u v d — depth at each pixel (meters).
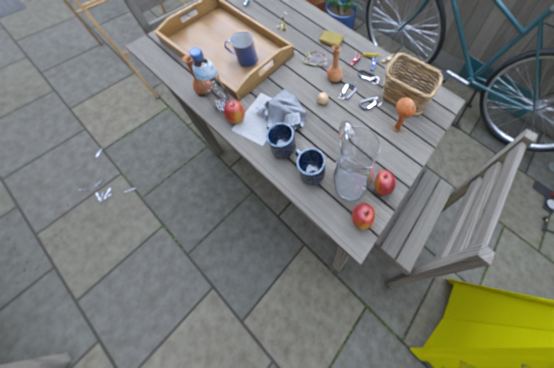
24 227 1.275
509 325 0.756
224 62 0.921
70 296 1.159
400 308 1.256
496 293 0.894
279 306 1.213
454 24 1.835
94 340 1.092
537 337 0.636
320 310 1.221
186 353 1.100
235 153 1.581
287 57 0.956
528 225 1.530
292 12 1.114
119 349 1.085
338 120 0.854
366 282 1.298
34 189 1.368
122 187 1.416
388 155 0.806
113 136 1.559
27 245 1.239
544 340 0.612
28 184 1.377
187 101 0.835
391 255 0.934
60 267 1.208
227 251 1.308
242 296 1.219
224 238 1.337
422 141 0.845
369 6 1.840
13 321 1.097
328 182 0.743
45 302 1.139
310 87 0.914
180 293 1.202
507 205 1.581
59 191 1.375
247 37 0.904
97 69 1.797
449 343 0.953
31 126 1.541
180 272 1.243
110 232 1.300
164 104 1.706
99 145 1.525
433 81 0.875
